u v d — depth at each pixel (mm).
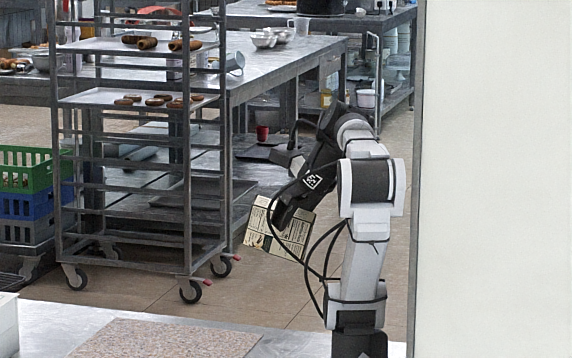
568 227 1699
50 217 5540
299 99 9231
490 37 1674
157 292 5392
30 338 2181
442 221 1750
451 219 1746
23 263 5451
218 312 5145
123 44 5410
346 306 1908
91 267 5739
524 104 1680
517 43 1665
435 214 1751
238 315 5111
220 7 5353
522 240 1722
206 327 2243
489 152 1709
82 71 6035
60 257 5352
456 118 1712
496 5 1662
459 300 1768
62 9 6132
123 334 2199
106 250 5734
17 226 5760
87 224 5913
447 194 1739
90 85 5741
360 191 1731
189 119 5045
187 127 5042
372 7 9051
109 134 5179
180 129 6835
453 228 1748
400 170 1732
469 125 1709
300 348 2145
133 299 5298
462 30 1683
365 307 1913
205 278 5592
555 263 1716
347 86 9814
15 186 5421
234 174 6753
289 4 9402
